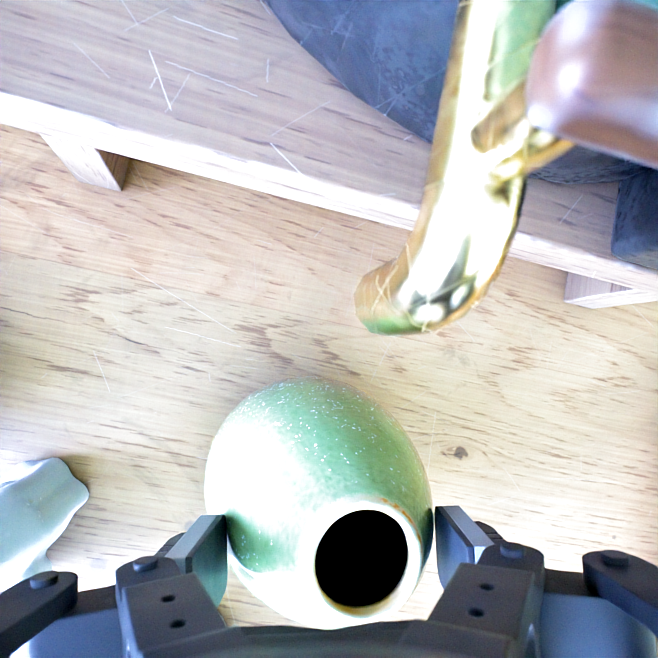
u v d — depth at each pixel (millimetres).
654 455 291
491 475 270
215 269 246
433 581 260
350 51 111
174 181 244
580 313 286
